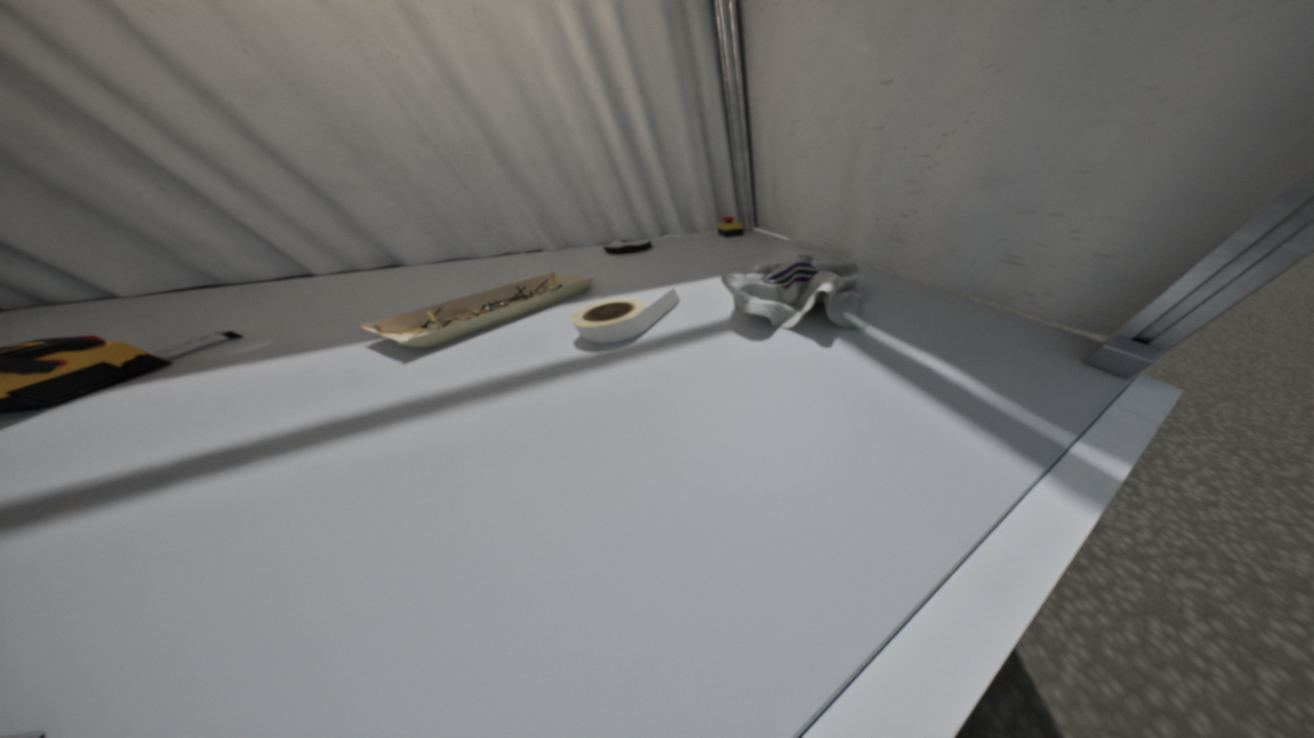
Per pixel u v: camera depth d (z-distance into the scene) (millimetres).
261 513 176
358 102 516
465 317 391
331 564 152
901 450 208
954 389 265
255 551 158
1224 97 224
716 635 126
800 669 117
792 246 788
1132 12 247
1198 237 262
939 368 294
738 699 111
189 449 218
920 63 399
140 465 207
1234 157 231
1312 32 191
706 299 464
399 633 128
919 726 106
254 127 481
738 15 683
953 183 414
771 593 138
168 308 465
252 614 135
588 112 674
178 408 258
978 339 342
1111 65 267
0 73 382
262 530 167
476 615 133
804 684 114
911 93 424
